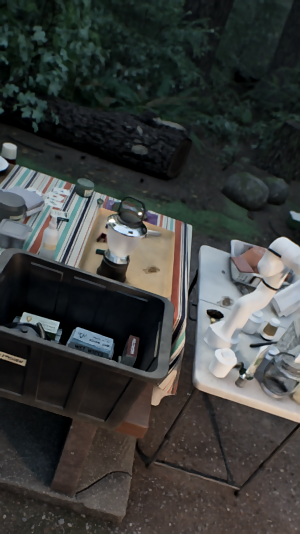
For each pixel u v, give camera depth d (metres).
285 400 1.923
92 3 5.996
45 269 1.809
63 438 2.295
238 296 2.427
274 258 1.717
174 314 1.912
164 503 2.295
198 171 5.959
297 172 6.798
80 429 1.895
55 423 2.347
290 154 6.567
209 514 2.325
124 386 1.576
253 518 2.382
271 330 2.157
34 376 1.614
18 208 1.946
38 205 2.157
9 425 2.261
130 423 1.839
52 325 1.897
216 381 1.886
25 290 1.890
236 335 1.984
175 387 2.167
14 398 1.731
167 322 1.724
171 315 1.764
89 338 1.895
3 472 2.073
